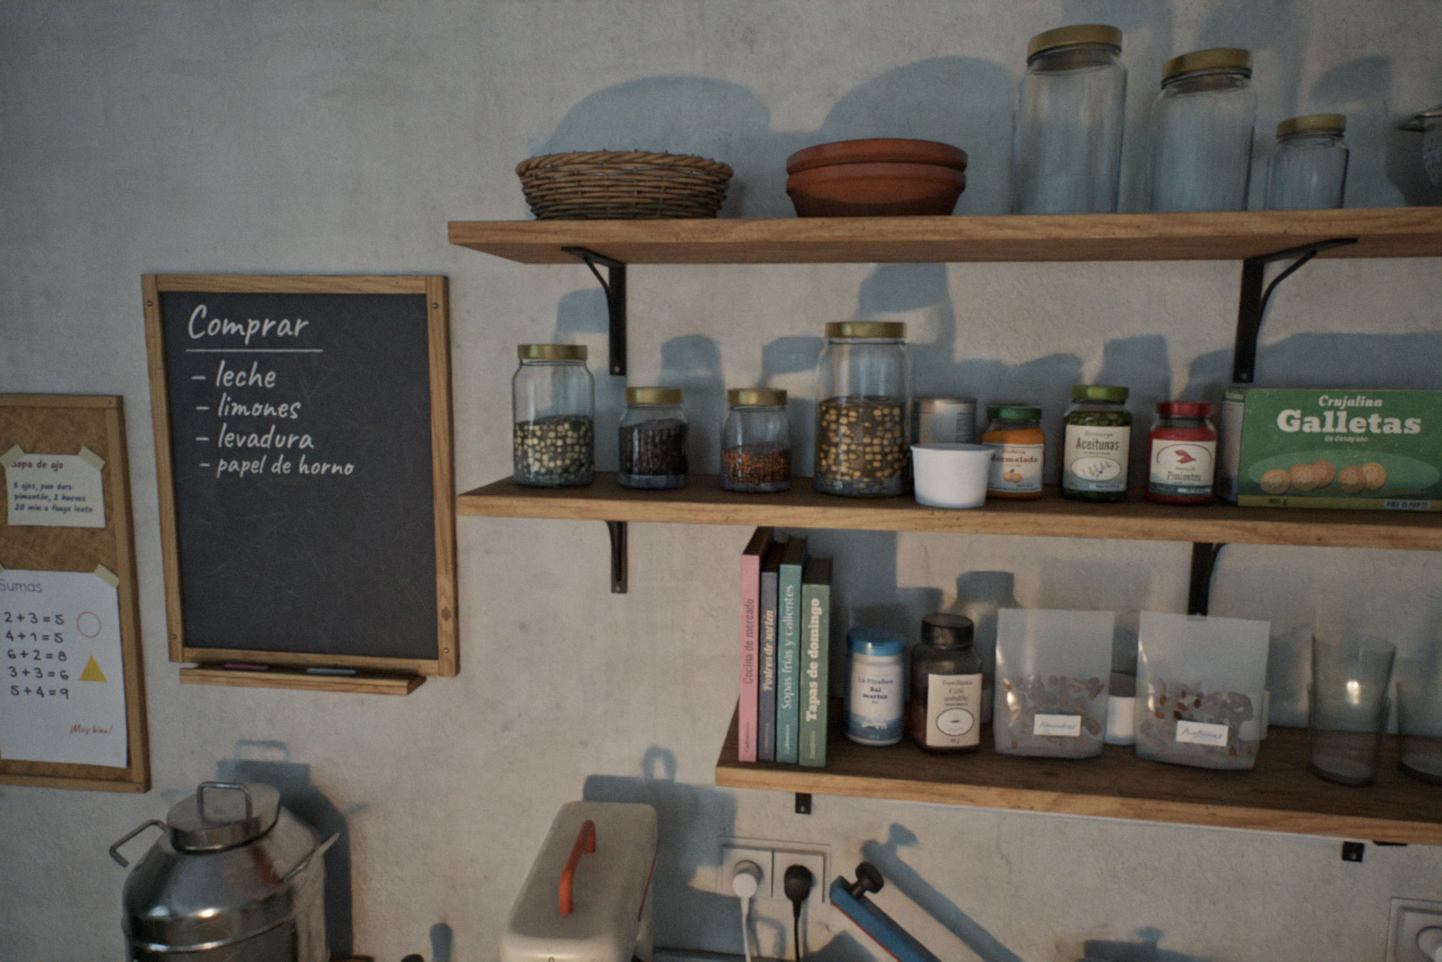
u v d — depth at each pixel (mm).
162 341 1303
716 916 1318
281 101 1251
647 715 1294
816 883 1277
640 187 996
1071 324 1148
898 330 1027
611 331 1200
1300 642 1160
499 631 1308
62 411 1344
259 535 1326
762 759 1051
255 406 1301
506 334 1250
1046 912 1251
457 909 1374
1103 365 1149
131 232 1305
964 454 965
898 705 1088
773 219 948
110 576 1367
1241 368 1121
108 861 1446
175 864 1176
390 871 1382
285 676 1294
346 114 1241
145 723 1400
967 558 1203
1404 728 1157
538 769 1327
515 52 1199
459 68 1212
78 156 1301
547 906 1001
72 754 1416
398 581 1306
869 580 1225
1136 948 1240
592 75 1190
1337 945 1203
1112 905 1237
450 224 995
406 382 1266
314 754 1374
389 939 1397
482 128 1218
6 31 1292
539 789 1331
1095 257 1085
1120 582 1181
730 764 1040
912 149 943
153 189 1293
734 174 1181
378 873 1385
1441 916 1168
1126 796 978
